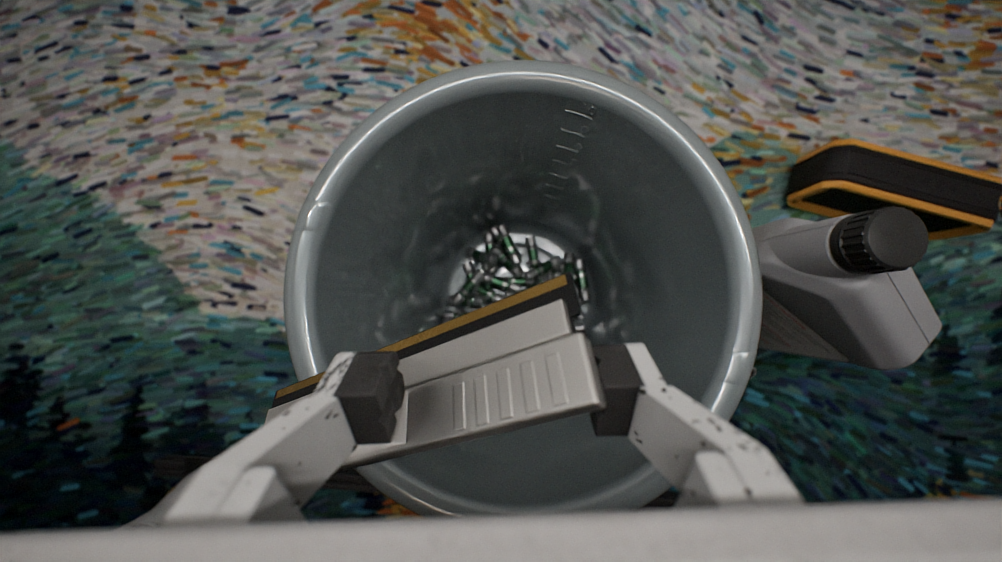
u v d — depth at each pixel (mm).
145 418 474
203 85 499
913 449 455
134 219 490
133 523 336
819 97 482
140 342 480
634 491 197
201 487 60
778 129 481
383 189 249
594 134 244
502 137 267
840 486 454
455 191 328
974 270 466
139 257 487
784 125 481
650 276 305
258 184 489
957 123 477
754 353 201
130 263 486
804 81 484
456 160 281
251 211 487
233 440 471
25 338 483
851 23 487
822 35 487
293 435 70
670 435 74
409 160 247
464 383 93
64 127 499
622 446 231
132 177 493
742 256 203
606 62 490
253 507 57
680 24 491
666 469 79
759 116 482
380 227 271
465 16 497
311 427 73
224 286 482
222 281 483
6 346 483
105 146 496
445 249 423
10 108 502
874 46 485
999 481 451
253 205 488
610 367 84
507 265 446
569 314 89
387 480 199
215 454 470
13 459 475
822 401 460
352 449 86
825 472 455
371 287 280
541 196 373
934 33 484
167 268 485
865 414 459
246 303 481
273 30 501
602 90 210
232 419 472
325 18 501
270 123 494
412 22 498
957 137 476
